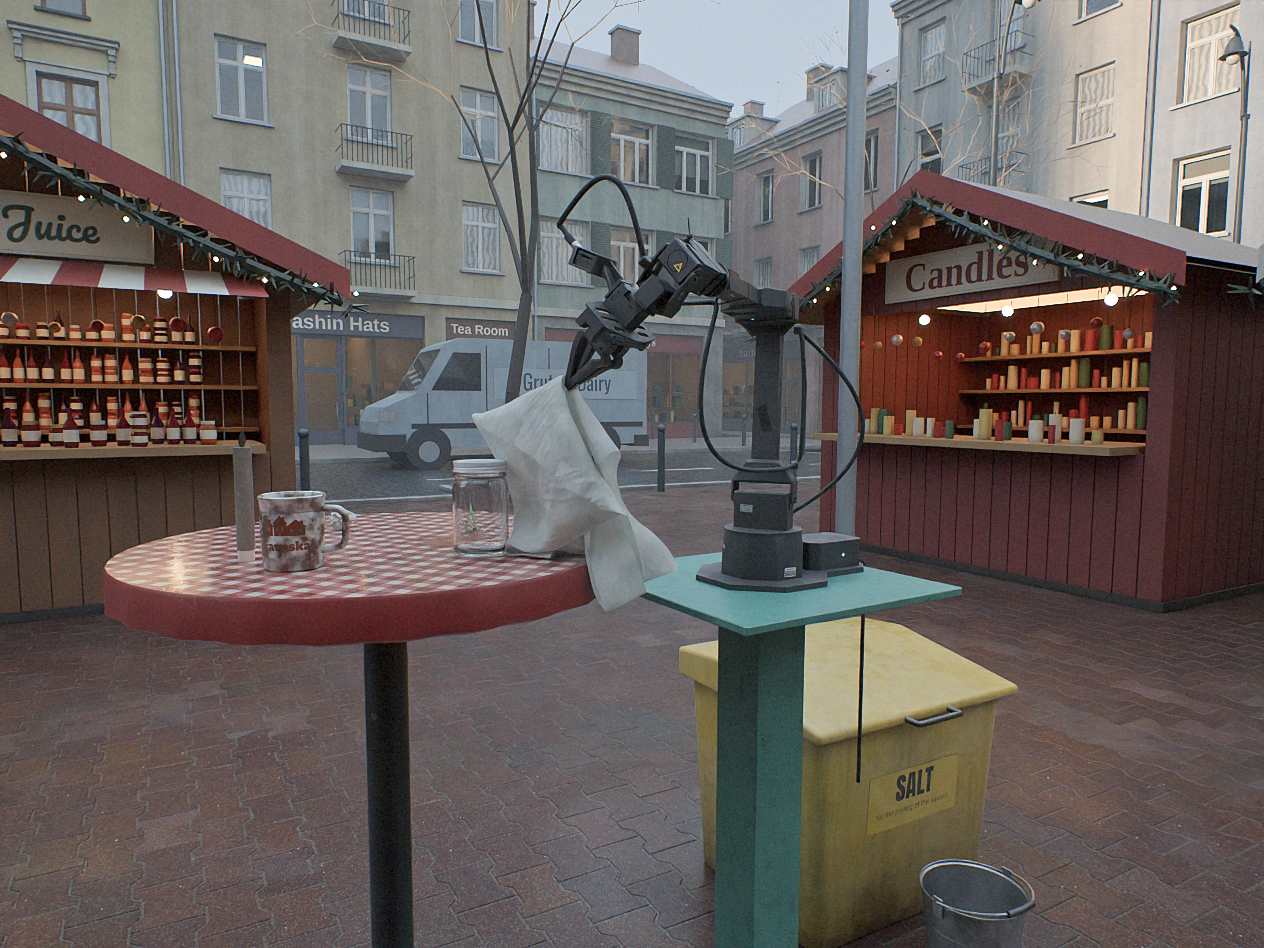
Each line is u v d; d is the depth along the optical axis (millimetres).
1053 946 1911
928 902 1782
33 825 2448
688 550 7064
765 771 1293
